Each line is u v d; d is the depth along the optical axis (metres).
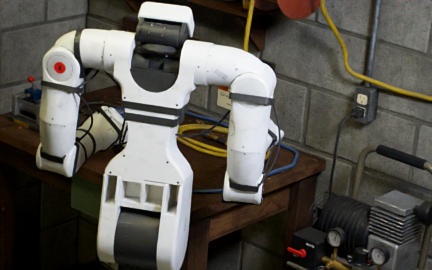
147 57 2.868
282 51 3.836
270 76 2.846
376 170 3.692
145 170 2.896
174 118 2.859
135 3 4.186
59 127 2.934
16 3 4.134
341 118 3.737
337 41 3.684
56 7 4.280
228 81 2.820
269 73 2.851
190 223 3.376
